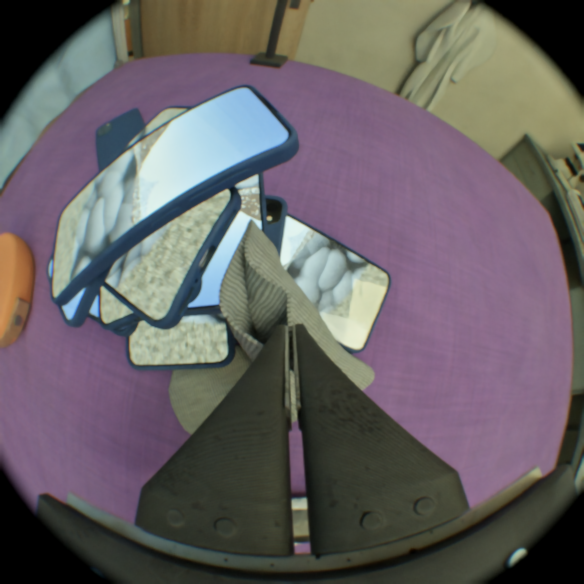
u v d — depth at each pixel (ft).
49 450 0.350
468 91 2.568
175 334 0.436
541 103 1.685
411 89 2.903
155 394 0.527
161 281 0.313
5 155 0.378
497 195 1.123
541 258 1.117
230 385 0.566
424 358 0.704
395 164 0.921
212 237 0.318
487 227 0.977
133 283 0.320
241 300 0.376
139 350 0.418
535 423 0.759
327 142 0.870
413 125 1.089
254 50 2.518
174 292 0.305
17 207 0.503
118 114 0.734
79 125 0.677
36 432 0.350
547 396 0.828
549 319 0.978
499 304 0.855
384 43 2.310
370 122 0.988
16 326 0.378
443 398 0.682
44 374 0.431
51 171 0.589
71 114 0.686
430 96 2.901
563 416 0.852
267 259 0.397
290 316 0.347
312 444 0.172
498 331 0.815
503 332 0.822
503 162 3.575
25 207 0.519
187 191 0.262
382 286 0.618
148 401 0.517
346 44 2.531
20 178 0.526
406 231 0.820
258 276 0.343
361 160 0.878
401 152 0.962
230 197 0.332
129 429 0.479
